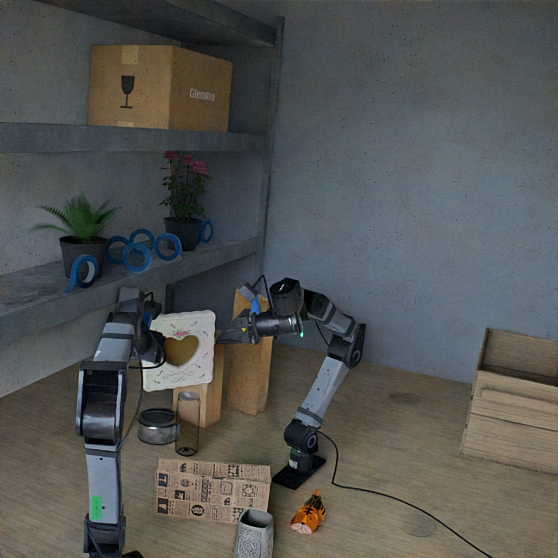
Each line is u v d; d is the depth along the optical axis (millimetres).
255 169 2645
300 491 1614
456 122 2305
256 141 2431
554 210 2229
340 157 2499
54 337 2172
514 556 1388
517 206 2277
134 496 1516
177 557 1307
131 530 1382
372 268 2533
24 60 1807
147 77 1916
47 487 1506
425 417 2124
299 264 2649
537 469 1790
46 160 1985
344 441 1909
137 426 1878
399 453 1859
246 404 2033
